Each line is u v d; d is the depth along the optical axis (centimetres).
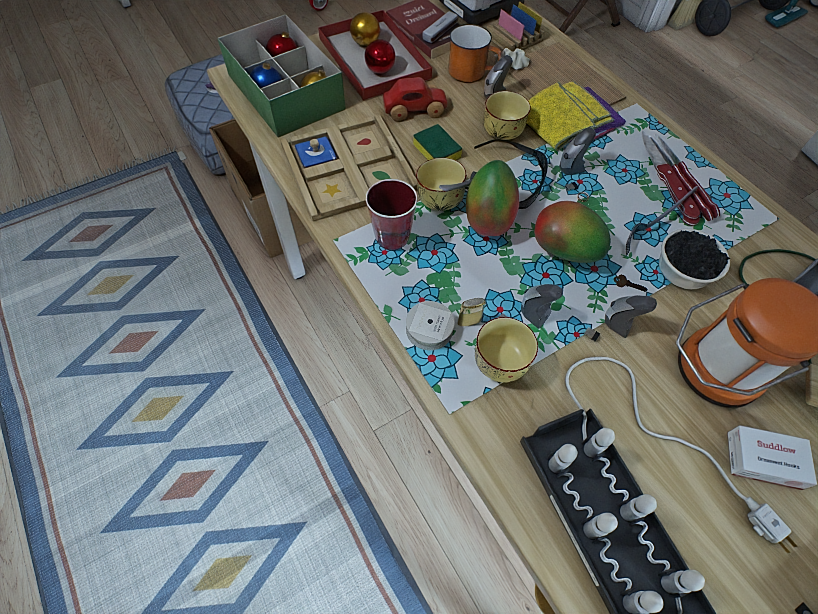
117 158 201.0
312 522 135.3
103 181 194.2
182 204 189.0
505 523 66.8
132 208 187.9
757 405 75.4
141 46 236.6
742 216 93.3
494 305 83.1
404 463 143.9
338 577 129.1
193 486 139.5
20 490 138.5
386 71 109.8
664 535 64.8
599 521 60.4
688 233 84.7
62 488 138.7
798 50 243.1
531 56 115.4
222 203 190.3
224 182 195.5
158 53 234.2
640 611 57.9
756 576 64.1
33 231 181.9
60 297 168.6
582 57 116.3
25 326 162.9
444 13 120.3
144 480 140.1
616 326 79.9
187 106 186.7
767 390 76.6
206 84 189.2
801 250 89.8
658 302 84.0
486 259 87.6
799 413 74.9
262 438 146.4
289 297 170.4
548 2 241.4
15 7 250.5
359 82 110.2
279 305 168.8
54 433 146.1
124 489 138.8
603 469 69.3
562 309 82.9
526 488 69.0
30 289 169.8
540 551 65.2
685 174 96.1
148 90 221.3
